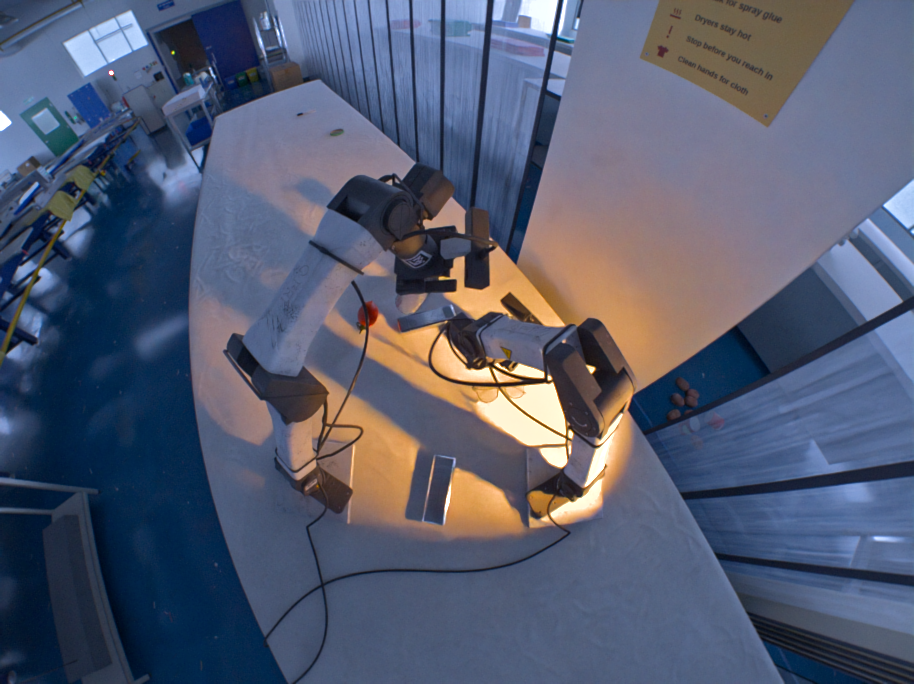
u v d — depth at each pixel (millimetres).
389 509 603
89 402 1411
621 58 351
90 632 589
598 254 682
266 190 1179
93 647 553
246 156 1398
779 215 264
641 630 431
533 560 544
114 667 567
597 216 626
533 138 1003
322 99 1829
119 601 832
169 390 1510
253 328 290
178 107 2410
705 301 453
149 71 4858
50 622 633
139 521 1091
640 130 412
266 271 930
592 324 344
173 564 1012
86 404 1400
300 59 4203
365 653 433
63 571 682
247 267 944
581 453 425
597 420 312
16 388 1384
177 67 4369
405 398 730
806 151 192
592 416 314
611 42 345
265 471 628
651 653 397
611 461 647
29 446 1160
